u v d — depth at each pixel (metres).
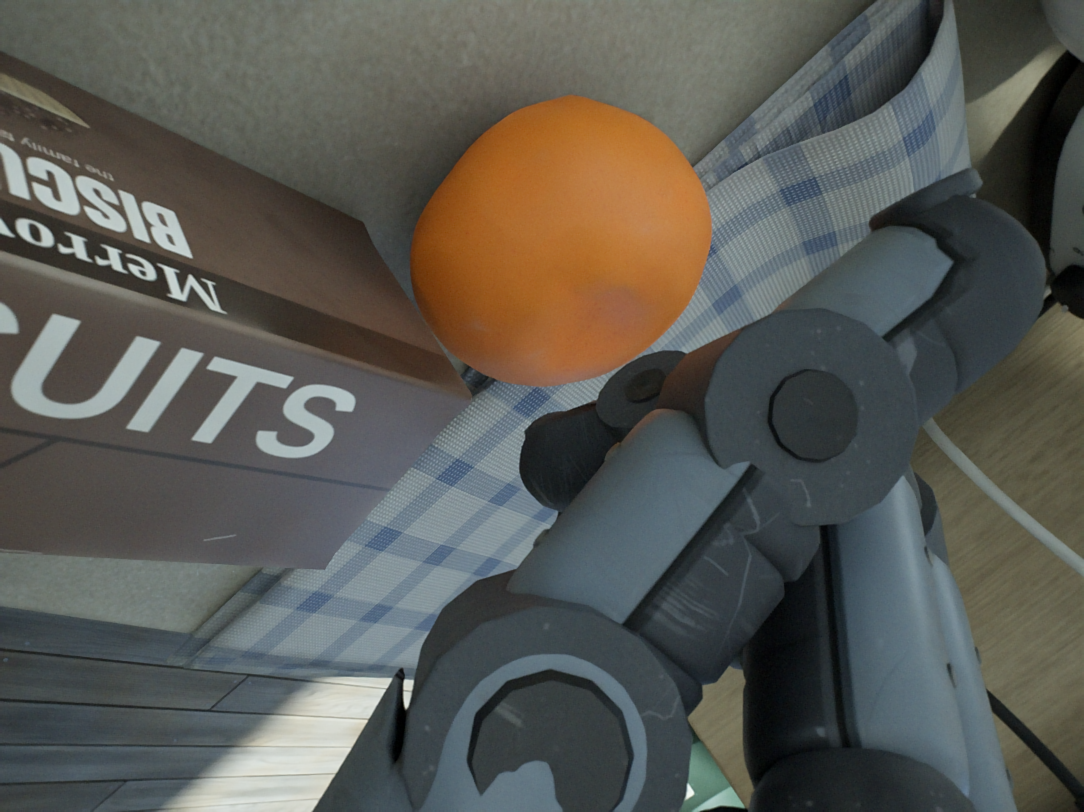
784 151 0.231
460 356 0.194
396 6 0.166
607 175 0.166
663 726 0.066
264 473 0.149
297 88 0.167
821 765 0.068
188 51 0.152
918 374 0.073
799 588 0.080
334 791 0.071
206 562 0.158
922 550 0.085
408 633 0.341
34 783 1.939
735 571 0.069
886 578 0.079
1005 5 0.260
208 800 2.457
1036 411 0.452
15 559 0.218
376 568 0.294
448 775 0.064
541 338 0.182
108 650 1.720
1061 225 0.341
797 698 0.072
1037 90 0.303
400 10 0.167
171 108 0.158
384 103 0.179
